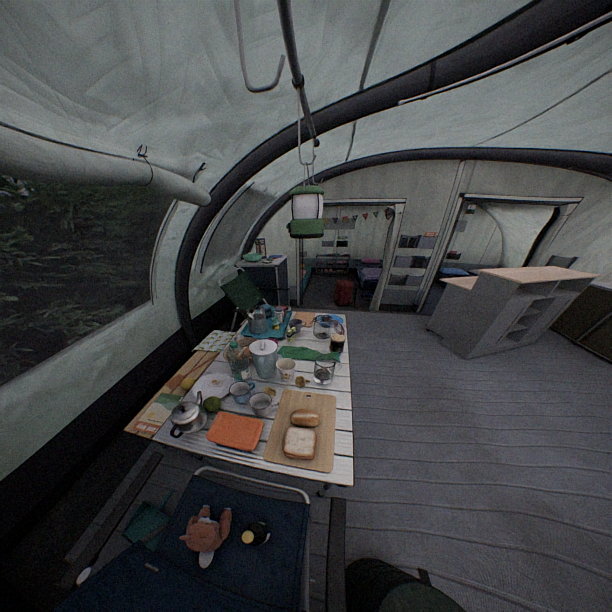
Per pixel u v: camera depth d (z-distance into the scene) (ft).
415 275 7.943
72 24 0.776
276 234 8.148
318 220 1.892
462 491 2.898
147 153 1.643
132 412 4.624
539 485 2.812
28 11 0.722
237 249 7.630
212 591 1.301
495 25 1.687
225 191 3.347
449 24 1.552
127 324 3.981
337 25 1.251
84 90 0.944
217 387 2.907
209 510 2.038
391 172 5.886
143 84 1.069
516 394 4.577
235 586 1.514
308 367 3.238
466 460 3.356
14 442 2.309
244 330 4.319
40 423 2.632
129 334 4.140
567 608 1.942
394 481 3.197
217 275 7.228
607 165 4.298
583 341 5.870
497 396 4.601
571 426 3.632
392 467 3.425
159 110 1.312
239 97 1.589
